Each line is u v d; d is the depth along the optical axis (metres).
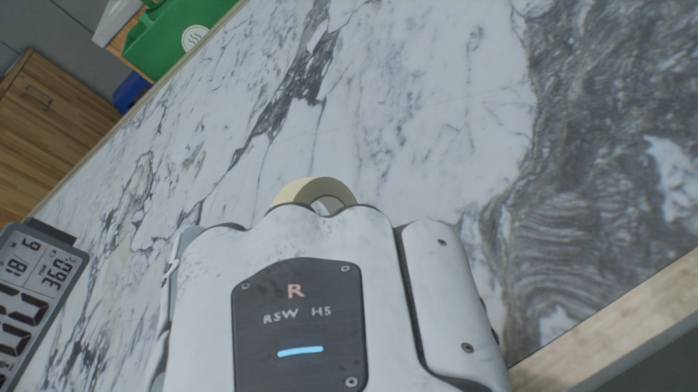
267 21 0.690
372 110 0.398
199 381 0.075
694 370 0.774
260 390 0.071
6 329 0.547
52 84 2.532
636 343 0.191
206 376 0.076
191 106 0.696
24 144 2.036
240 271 0.103
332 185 0.293
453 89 0.348
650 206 0.216
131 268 0.526
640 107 0.246
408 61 0.404
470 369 0.075
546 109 0.284
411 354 0.076
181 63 0.868
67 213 0.807
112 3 1.340
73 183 0.890
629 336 0.194
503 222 0.261
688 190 0.209
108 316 0.499
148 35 0.991
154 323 0.432
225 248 0.112
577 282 0.219
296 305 0.088
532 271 0.235
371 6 0.505
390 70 0.414
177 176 0.585
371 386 0.070
